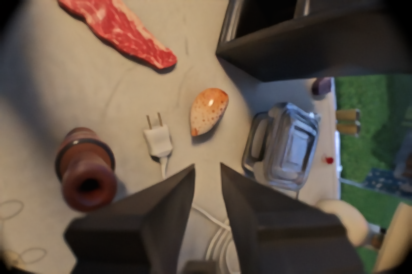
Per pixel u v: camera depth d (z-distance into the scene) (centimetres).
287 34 17.8
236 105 29.9
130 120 22.0
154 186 9.1
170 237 8.5
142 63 21.7
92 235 6.0
